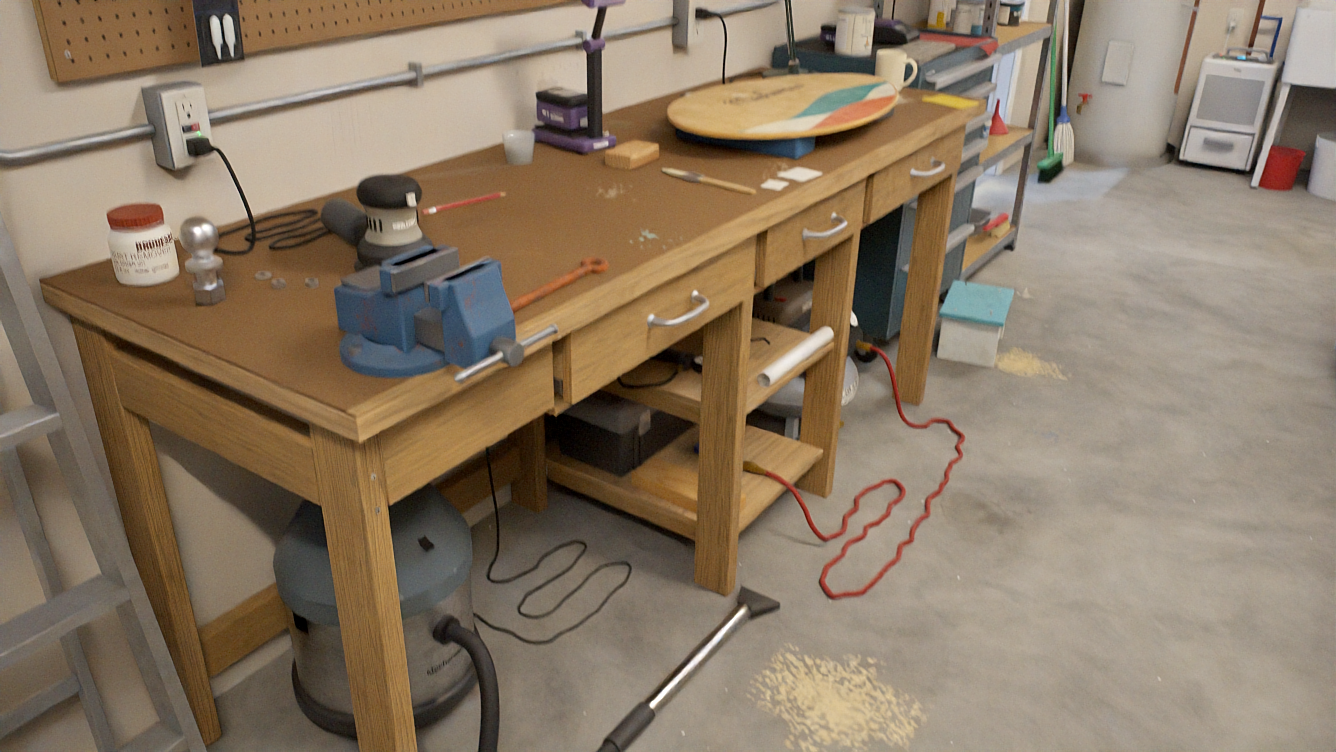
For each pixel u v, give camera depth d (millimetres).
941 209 2862
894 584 2374
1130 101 5400
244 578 2000
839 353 2491
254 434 1387
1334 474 2836
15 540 1608
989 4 3369
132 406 1562
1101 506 2674
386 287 1231
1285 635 2248
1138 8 5210
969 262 3935
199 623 1941
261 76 1740
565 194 1940
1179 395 3228
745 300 2003
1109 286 4020
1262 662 2171
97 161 1554
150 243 1486
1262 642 2226
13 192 1469
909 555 2472
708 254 1756
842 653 2168
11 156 1433
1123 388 3262
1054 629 2249
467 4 2039
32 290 1527
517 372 1479
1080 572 2428
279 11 1707
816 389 2567
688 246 1706
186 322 1403
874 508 2643
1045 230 4592
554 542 2487
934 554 2477
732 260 1877
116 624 1795
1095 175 5382
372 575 1349
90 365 1591
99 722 1676
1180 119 5835
